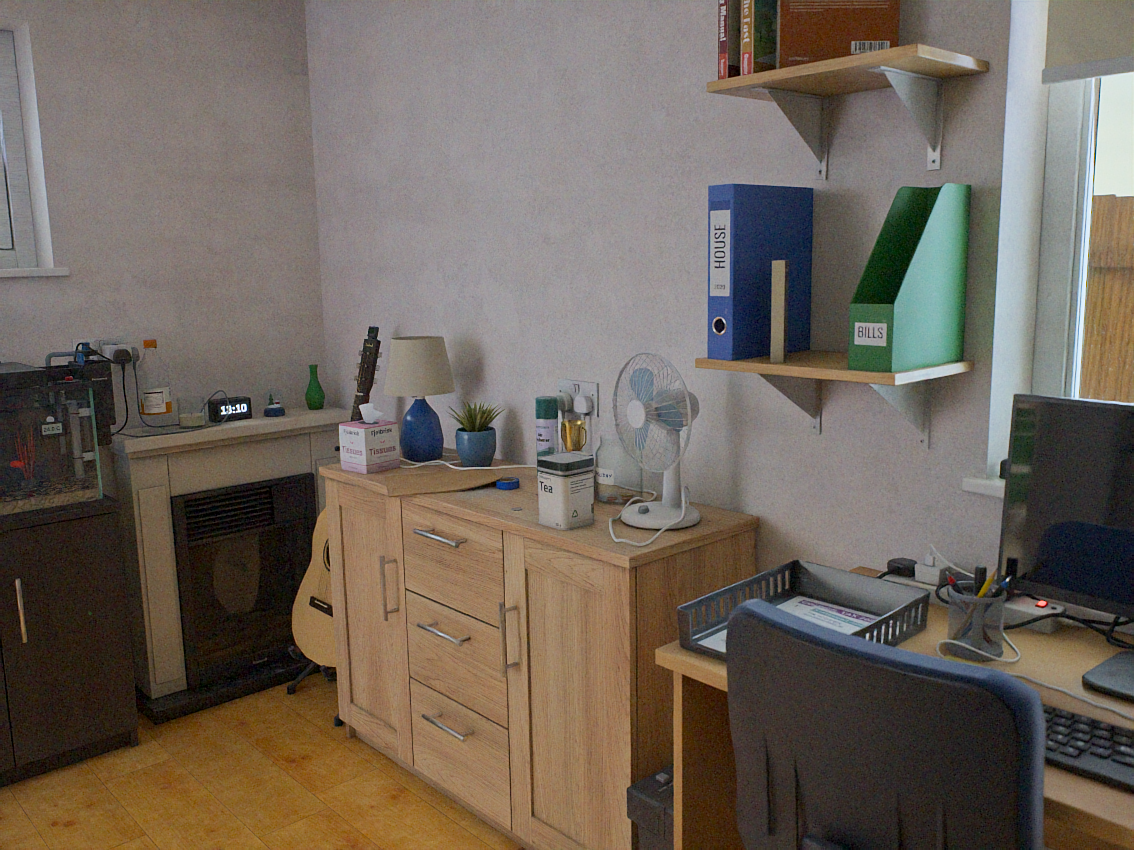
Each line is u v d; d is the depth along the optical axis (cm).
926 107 169.0
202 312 314.3
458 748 236.8
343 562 269.2
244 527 312.4
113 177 292.1
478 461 261.3
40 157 280.2
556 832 211.9
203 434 296.8
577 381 248.4
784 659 121.3
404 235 299.2
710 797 164.4
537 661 210.7
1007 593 163.6
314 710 301.1
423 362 265.7
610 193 232.8
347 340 332.5
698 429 221.6
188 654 304.9
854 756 115.7
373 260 314.0
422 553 237.9
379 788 255.8
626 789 193.2
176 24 299.4
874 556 192.1
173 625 301.6
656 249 224.2
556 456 206.4
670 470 206.2
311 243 336.9
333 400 344.8
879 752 113.1
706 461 221.0
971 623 152.9
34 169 286.1
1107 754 116.9
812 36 169.3
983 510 174.6
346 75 312.2
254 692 313.6
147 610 296.3
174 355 309.9
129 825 241.3
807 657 118.1
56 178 281.9
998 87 163.6
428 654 241.6
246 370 326.3
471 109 267.6
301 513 325.4
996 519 173.0
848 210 186.9
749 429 210.9
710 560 200.8
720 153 207.5
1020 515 148.8
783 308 172.7
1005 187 166.0
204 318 315.0
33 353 282.9
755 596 215.4
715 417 217.5
